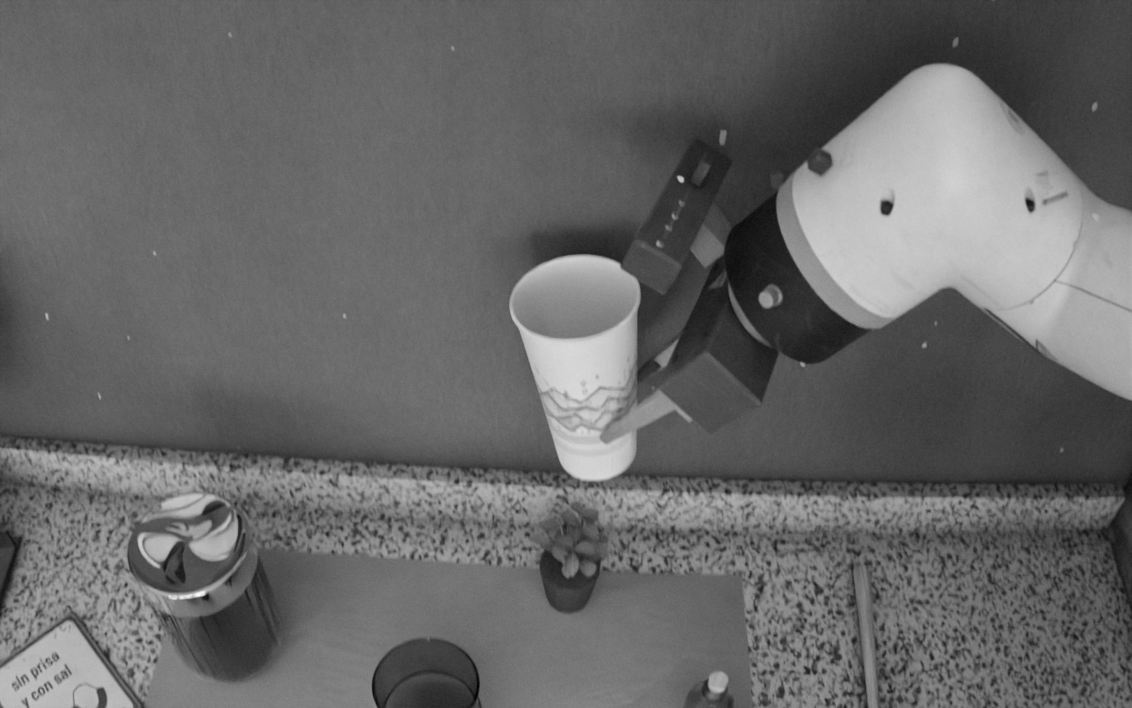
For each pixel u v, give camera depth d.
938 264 0.437
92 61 0.625
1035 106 0.559
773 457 0.841
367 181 0.683
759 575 0.849
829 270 0.472
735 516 0.872
